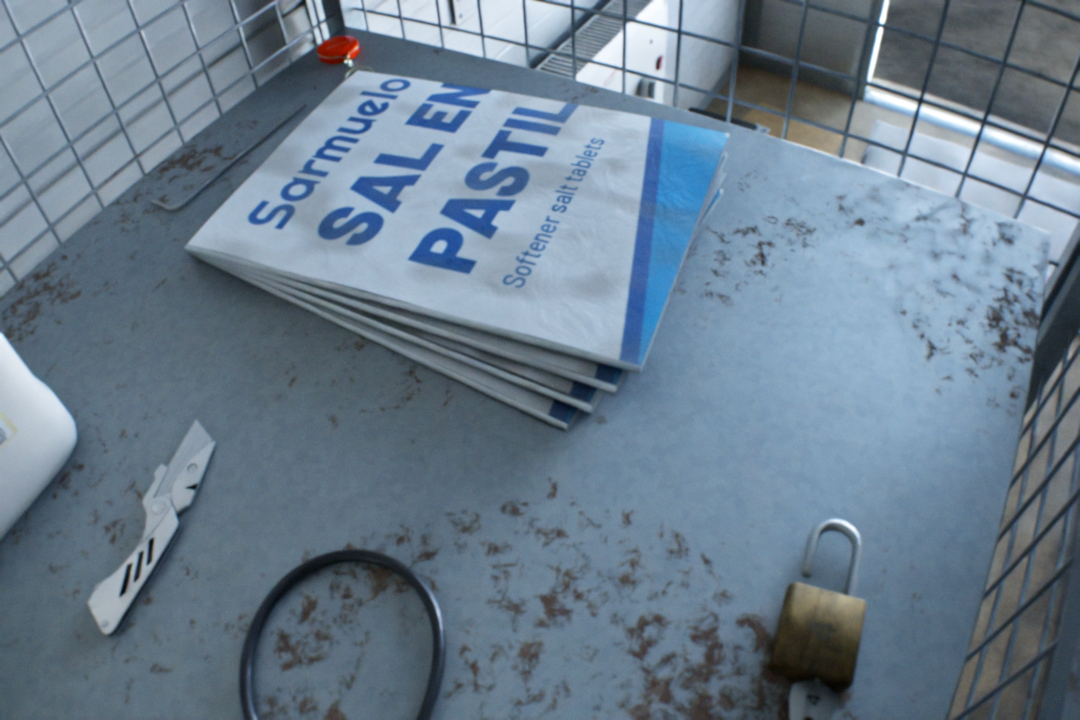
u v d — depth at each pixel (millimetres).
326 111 634
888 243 537
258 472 448
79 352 519
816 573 386
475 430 458
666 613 380
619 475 433
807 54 2220
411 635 381
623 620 379
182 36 686
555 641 375
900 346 477
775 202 571
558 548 407
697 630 373
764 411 453
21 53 552
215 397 486
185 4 636
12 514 421
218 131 684
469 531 417
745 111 2196
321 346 508
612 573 396
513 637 377
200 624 388
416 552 410
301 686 366
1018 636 1189
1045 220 1840
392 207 546
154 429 472
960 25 2521
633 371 446
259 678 369
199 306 540
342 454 453
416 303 484
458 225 527
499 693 360
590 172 555
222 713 357
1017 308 491
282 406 478
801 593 364
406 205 546
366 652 376
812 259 531
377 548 413
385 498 433
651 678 359
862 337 484
